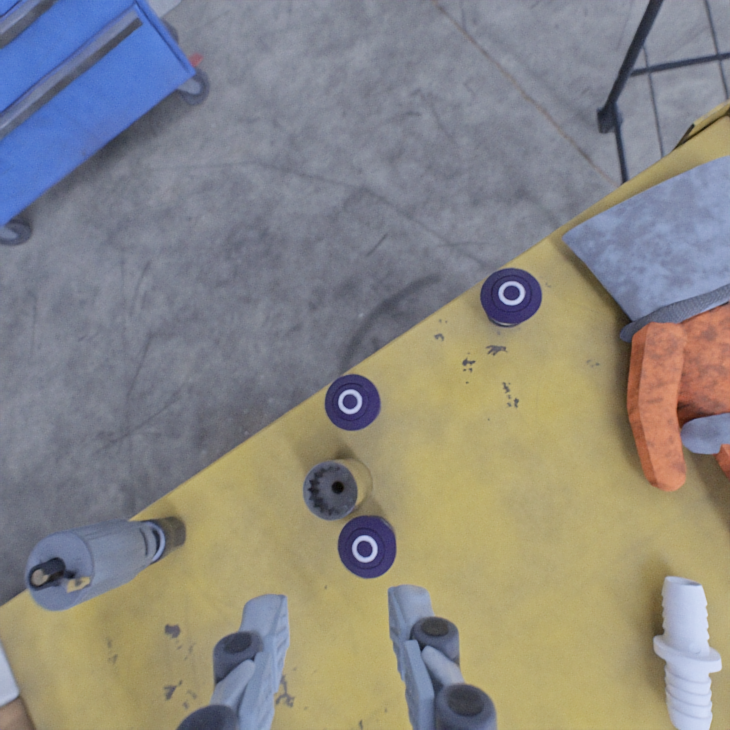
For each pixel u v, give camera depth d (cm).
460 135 135.6
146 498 138.5
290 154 148.4
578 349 29.1
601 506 27.3
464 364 30.7
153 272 152.7
